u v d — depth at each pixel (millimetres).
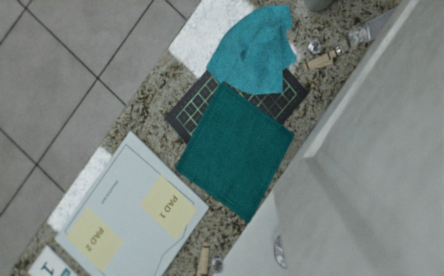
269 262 1167
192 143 1173
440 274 194
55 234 1169
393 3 1191
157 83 1183
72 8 2105
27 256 1167
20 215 2073
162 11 2105
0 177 2079
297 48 1186
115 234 1162
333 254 289
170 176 1167
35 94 2092
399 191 266
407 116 328
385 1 1191
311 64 1181
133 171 1167
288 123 1180
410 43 450
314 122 1180
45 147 2083
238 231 1170
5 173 2079
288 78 1181
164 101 1181
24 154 2082
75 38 2101
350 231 289
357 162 372
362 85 527
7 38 2100
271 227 1170
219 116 1176
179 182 1166
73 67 2096
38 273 1162
